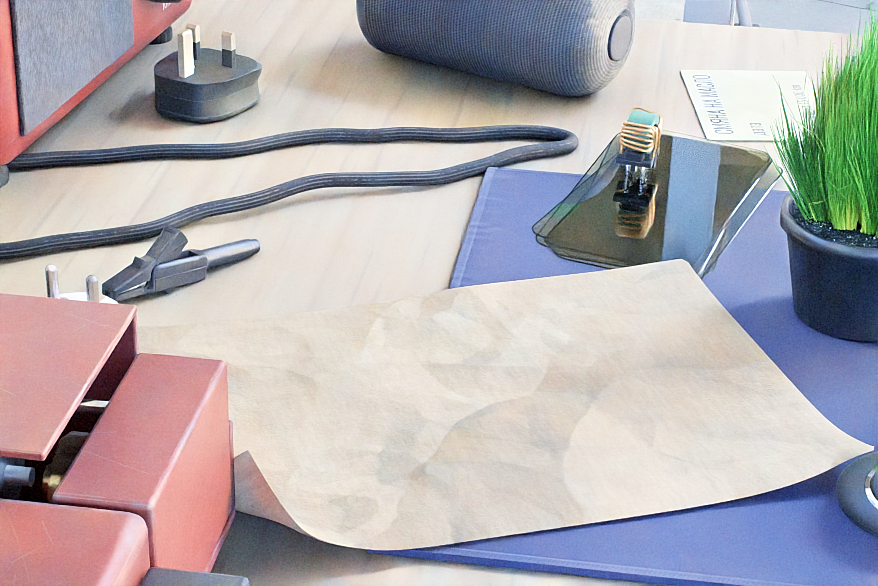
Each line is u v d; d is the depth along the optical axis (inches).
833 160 29.39
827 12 149.94
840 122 29.03
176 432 22.30
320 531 25.07
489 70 39.99
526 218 34.42
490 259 32.90
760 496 26.49
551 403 28.52
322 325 30.76
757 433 27.87
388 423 27.95
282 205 35.00
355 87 40.37
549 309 31.19
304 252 33.29
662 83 41.01
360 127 38.41
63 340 23.15
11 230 33.79
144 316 31.05
